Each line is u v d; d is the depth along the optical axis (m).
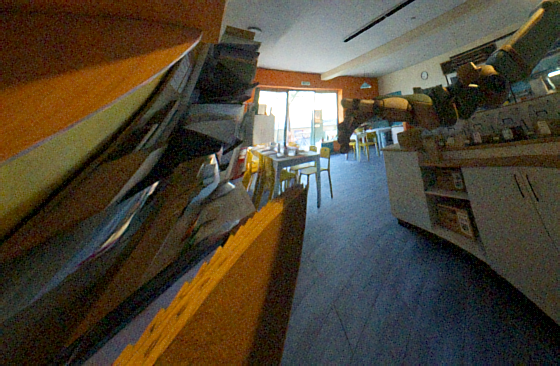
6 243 0.504
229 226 0.523
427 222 1.369
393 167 1.829
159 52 0.211
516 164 1.114
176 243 0.669
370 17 3.556
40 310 0.685
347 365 0.950
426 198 1.465
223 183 0.937
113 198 0.567
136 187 0.899
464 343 0.923
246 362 0.133
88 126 0.463
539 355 0.896
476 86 0.250
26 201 0.480
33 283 0.775
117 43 0.194
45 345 0.561
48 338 0.575
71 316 0.600
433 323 0.976
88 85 0.175
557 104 1.340
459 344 0.922
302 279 1.285
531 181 1.027
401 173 1.735
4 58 0.167
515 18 5.110
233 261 0.122
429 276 1.128
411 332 0.968
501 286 1.047
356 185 2.701
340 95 7.252
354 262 1.293
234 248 0.127
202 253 0.469
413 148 1.773
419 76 7.392
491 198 1.132
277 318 0.152
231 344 0.124
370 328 1.008
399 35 4.593
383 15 3.484
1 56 0.167
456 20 3.784
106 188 0.567
